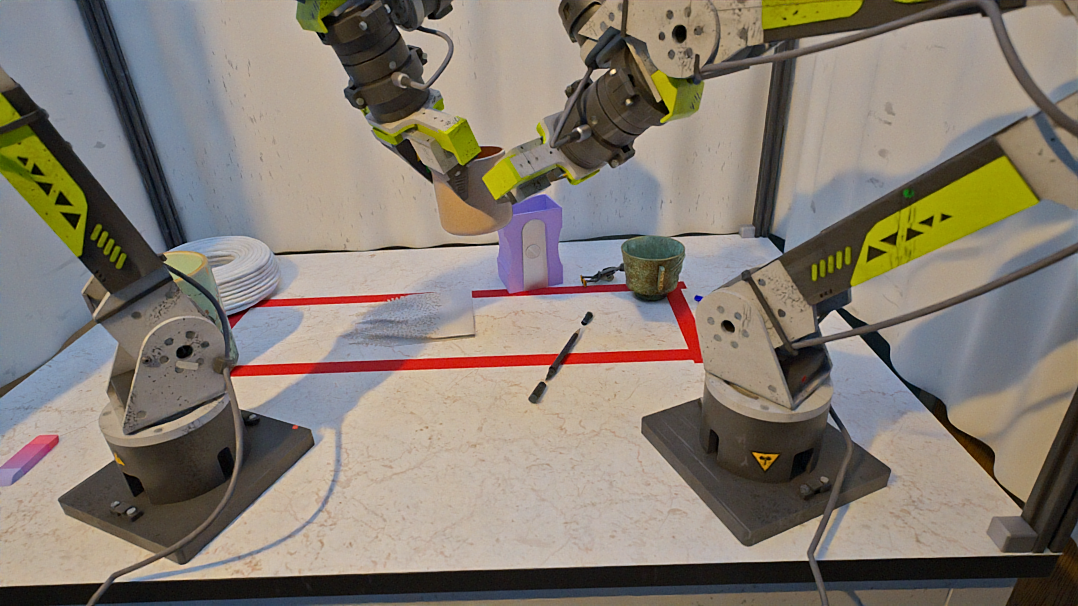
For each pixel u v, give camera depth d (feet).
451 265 2.952
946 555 1.368
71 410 2.041
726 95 2.837
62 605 1.461
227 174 3.011
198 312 1.493
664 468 1.653
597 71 2.797
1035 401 1.428
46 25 2.421
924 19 0.940
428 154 1.717
